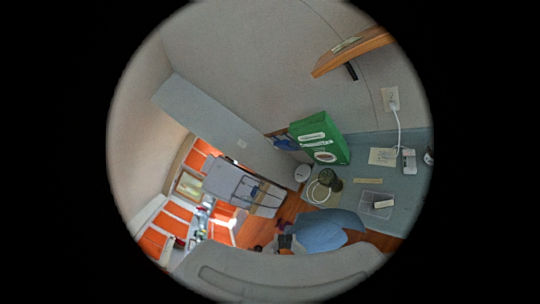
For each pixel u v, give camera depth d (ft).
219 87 2.205
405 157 0.550
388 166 0.801
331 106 1.262
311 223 0.478
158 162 4.132
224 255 0.180
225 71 1.564
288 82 1.293
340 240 0.457
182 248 3.153
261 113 2.535
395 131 0.707
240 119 3.555
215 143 3.121
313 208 3.791
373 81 0.564
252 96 2.027
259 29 0.655
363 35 0.206
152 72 1.196
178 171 7.092
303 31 0.541
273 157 4.193
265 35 0.719
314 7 0.256
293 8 0.331
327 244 0.416
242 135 3.589
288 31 0.597
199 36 0.796
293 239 0.301
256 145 3.845
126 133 1.132
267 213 4.682
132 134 1.454
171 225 3.791
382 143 1.010
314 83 1.091
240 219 7.639
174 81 2.213
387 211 0.527
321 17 0.327
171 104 2.275
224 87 2.122
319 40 0.561
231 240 6.008
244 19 0.541
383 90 0.534
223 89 2.226
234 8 0.388
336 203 1.244
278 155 4.314
